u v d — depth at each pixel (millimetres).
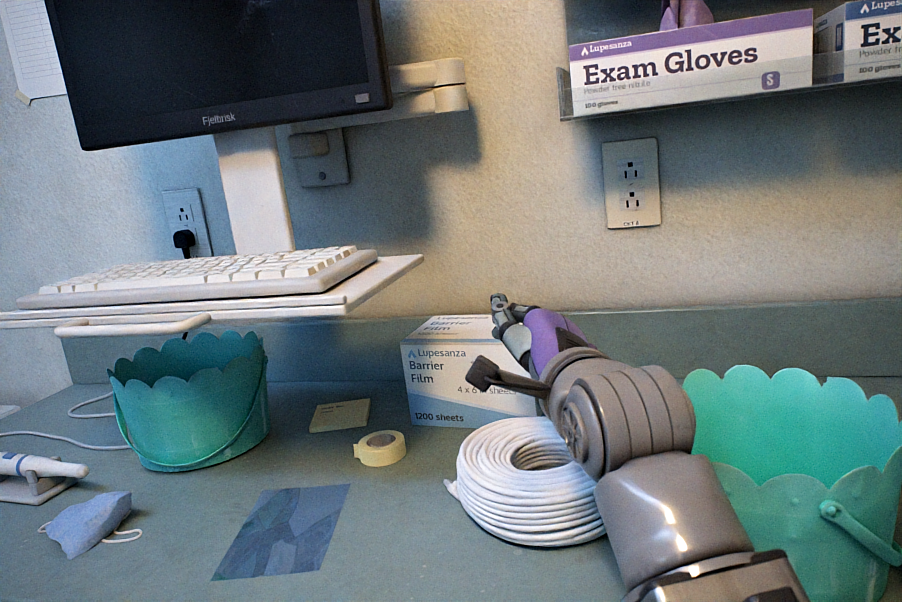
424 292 983
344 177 956
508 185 907
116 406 820
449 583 541
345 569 576
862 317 810
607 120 850
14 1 1041
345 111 696
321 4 672
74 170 1097
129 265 785
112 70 758
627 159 848
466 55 876
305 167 969
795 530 427
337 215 988
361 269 702
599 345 910
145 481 786
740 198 831
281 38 693
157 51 736
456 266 958
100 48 755
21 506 762
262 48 702
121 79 758
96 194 1098
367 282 631
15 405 1280
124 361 865
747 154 816
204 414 780
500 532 573
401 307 999
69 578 612
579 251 904
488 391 797
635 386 399
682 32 679
